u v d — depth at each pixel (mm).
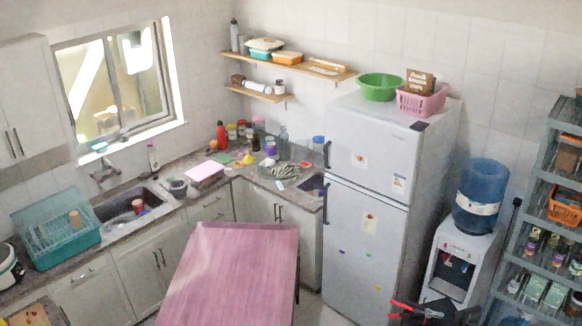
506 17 1850
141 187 2903
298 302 2953
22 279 2038
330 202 2434
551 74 1802
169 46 2904
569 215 1663
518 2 1778
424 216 2292
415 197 2059
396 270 2268
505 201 2243
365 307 2602
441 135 2061
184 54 2989
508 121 2057
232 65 3383
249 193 3079
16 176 2300
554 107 1667
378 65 2501
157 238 2642
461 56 2103
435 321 1904
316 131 3120
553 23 1701
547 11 1698
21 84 1918
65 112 2156
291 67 2739
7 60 1820
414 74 1940
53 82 2046
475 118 2188
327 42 2705
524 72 1896
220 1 3064
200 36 3041
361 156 2119
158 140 3069
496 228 2209
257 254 2388
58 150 2476
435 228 2574
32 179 2391
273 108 3363
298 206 2681
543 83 1848
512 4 1802
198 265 2310
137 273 2609
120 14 2497
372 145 2039
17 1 1976
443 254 2295
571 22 1639
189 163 3183
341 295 2735
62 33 2250
